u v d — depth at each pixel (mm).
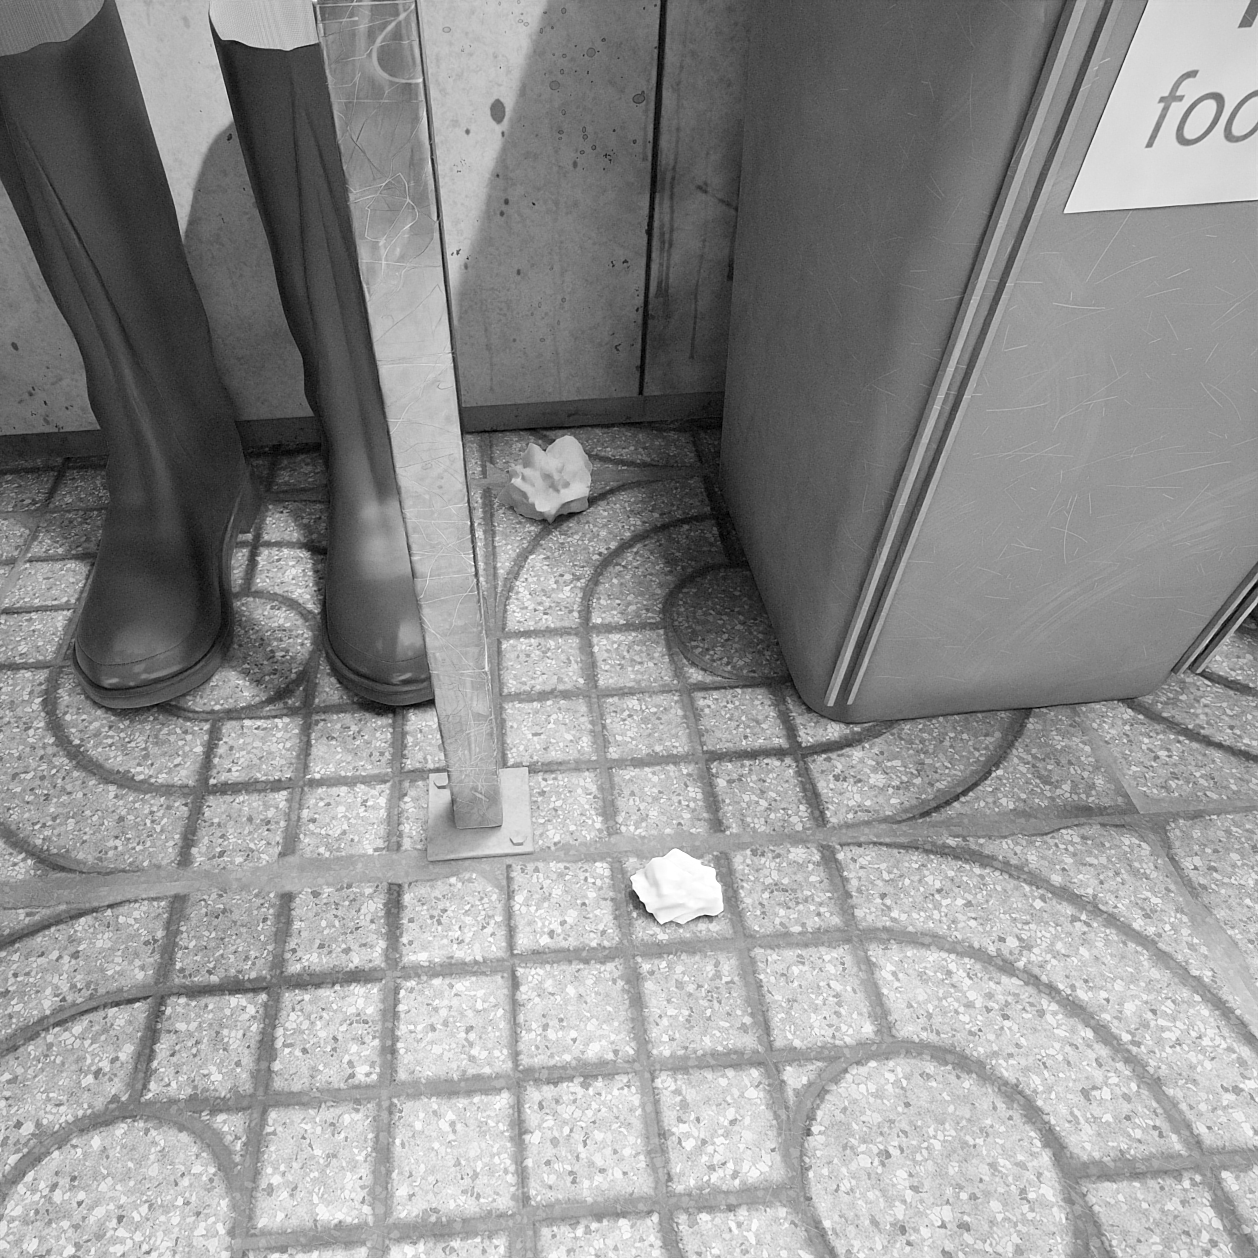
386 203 297
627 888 546
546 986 507
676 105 681
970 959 508
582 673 665
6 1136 464
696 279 779
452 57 650
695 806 583
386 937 530
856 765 601
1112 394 429
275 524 796
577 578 735
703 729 626
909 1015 489
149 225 596
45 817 595
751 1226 425
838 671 570
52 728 647
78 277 581
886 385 440
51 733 643
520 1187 440
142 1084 479
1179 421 445
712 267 772
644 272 772
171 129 673
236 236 731
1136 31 313
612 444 861
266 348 802
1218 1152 439
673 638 685
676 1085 469
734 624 693
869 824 570
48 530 801
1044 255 374
